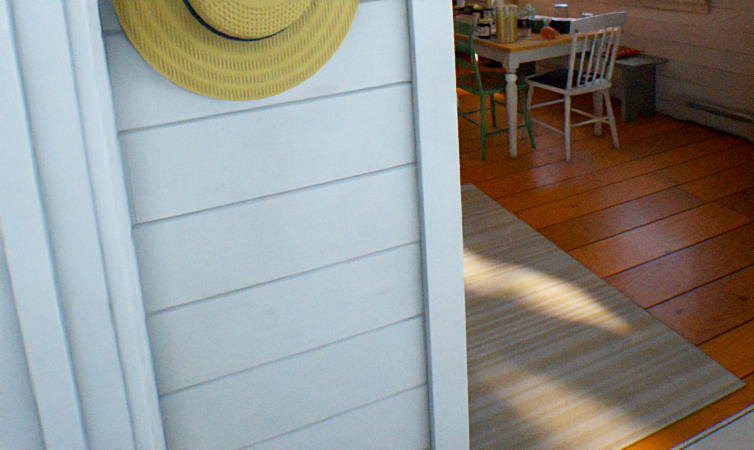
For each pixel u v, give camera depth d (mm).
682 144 3005
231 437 735
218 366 718
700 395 1405
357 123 745
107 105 457
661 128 3263
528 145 3212
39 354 403
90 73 410
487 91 3064
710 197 2415
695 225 2210
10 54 377
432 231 780
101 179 420
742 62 2973
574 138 3248
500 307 1843
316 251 745
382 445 816
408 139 772
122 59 641
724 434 1289
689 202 2394
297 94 713
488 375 1558
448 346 811
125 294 435
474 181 2817
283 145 715
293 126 716
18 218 389
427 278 787
